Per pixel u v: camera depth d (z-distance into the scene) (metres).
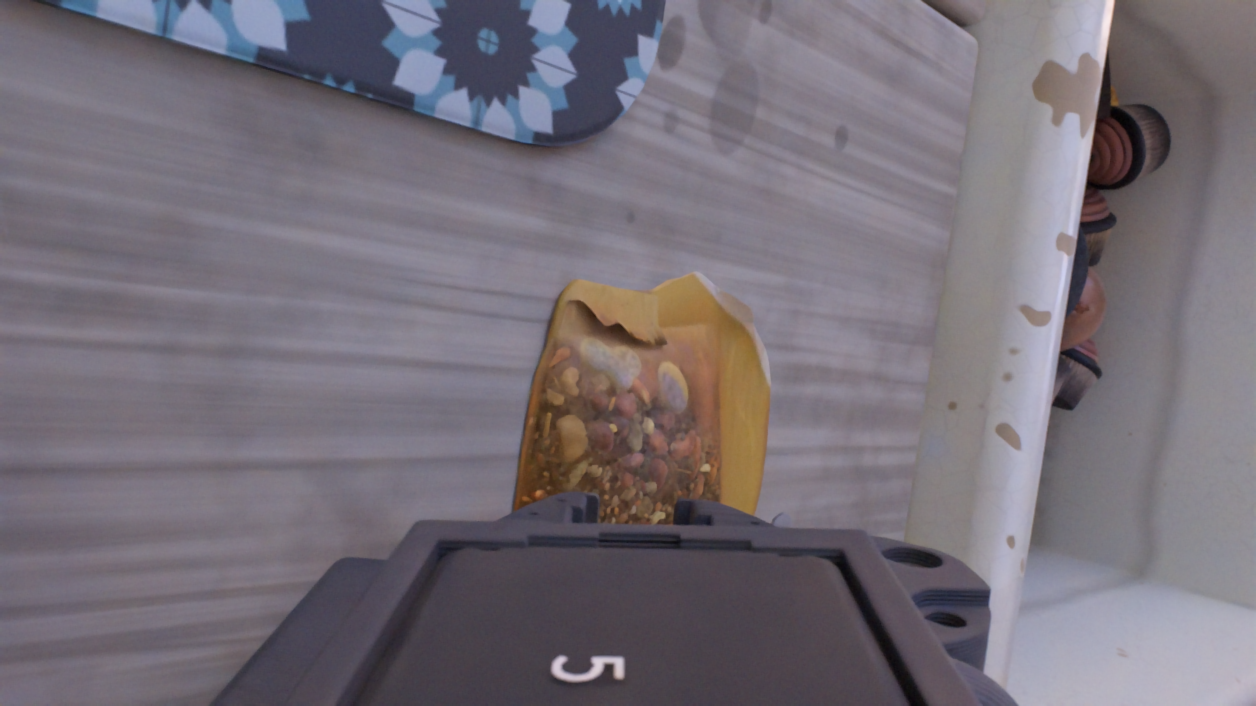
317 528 0.144
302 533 0.142
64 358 0.117
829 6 0.217
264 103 0.131
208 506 0.132
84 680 0.123
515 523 0.059
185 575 0.131
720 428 0.207
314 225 0.138
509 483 0.168
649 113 0.182
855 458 0.248
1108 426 0.769
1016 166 0.264
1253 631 0.620
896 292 0.252
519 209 0.163
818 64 0.217
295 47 0.130
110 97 0.117
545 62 0.160
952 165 0.265
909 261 0.255
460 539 0.057
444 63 0.147
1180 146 0.749
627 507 0.178
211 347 0.129
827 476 0.240
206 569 0.133
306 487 0.142
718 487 0.208
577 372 0.172
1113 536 0.759
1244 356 0.704
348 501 0.147
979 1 0.265
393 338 0.149
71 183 0.115
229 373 0.132
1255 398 0.696
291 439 0.139
